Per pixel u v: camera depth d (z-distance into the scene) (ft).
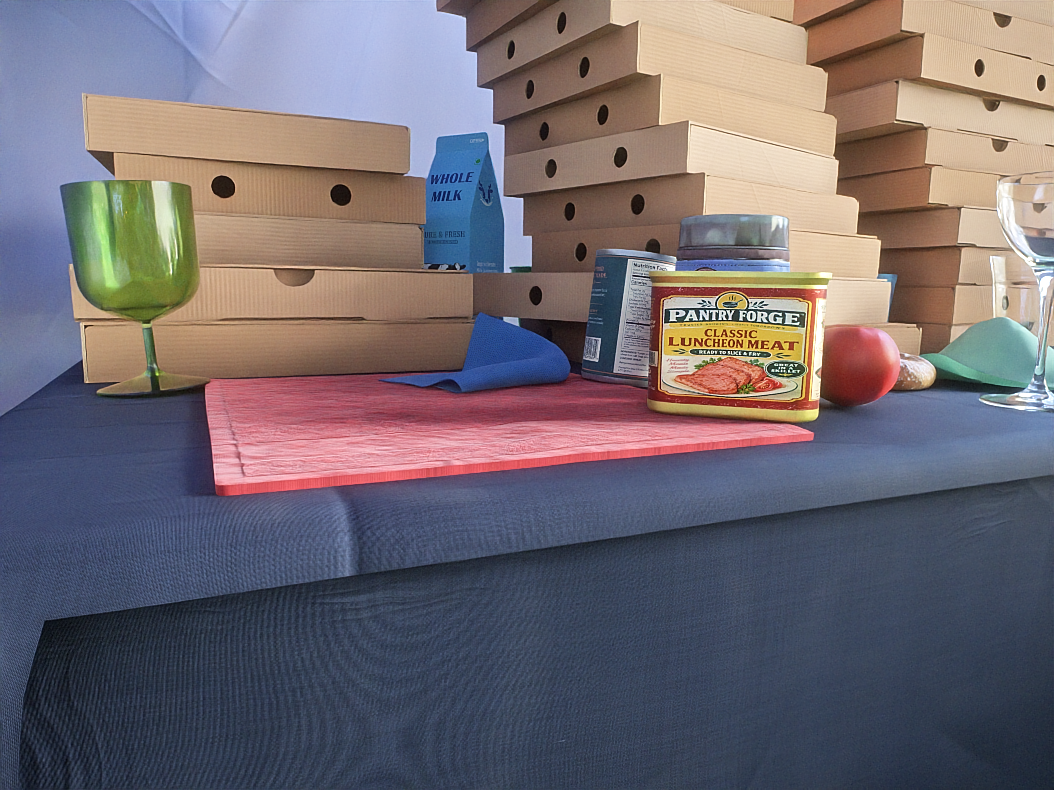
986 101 2.906
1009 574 1.415
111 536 0.780
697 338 1.380
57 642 0.797
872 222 3.050
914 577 1.303
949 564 1.337
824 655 1.236
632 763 1.107
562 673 1.040
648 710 1.103
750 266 1.613
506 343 2.040
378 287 2.147
